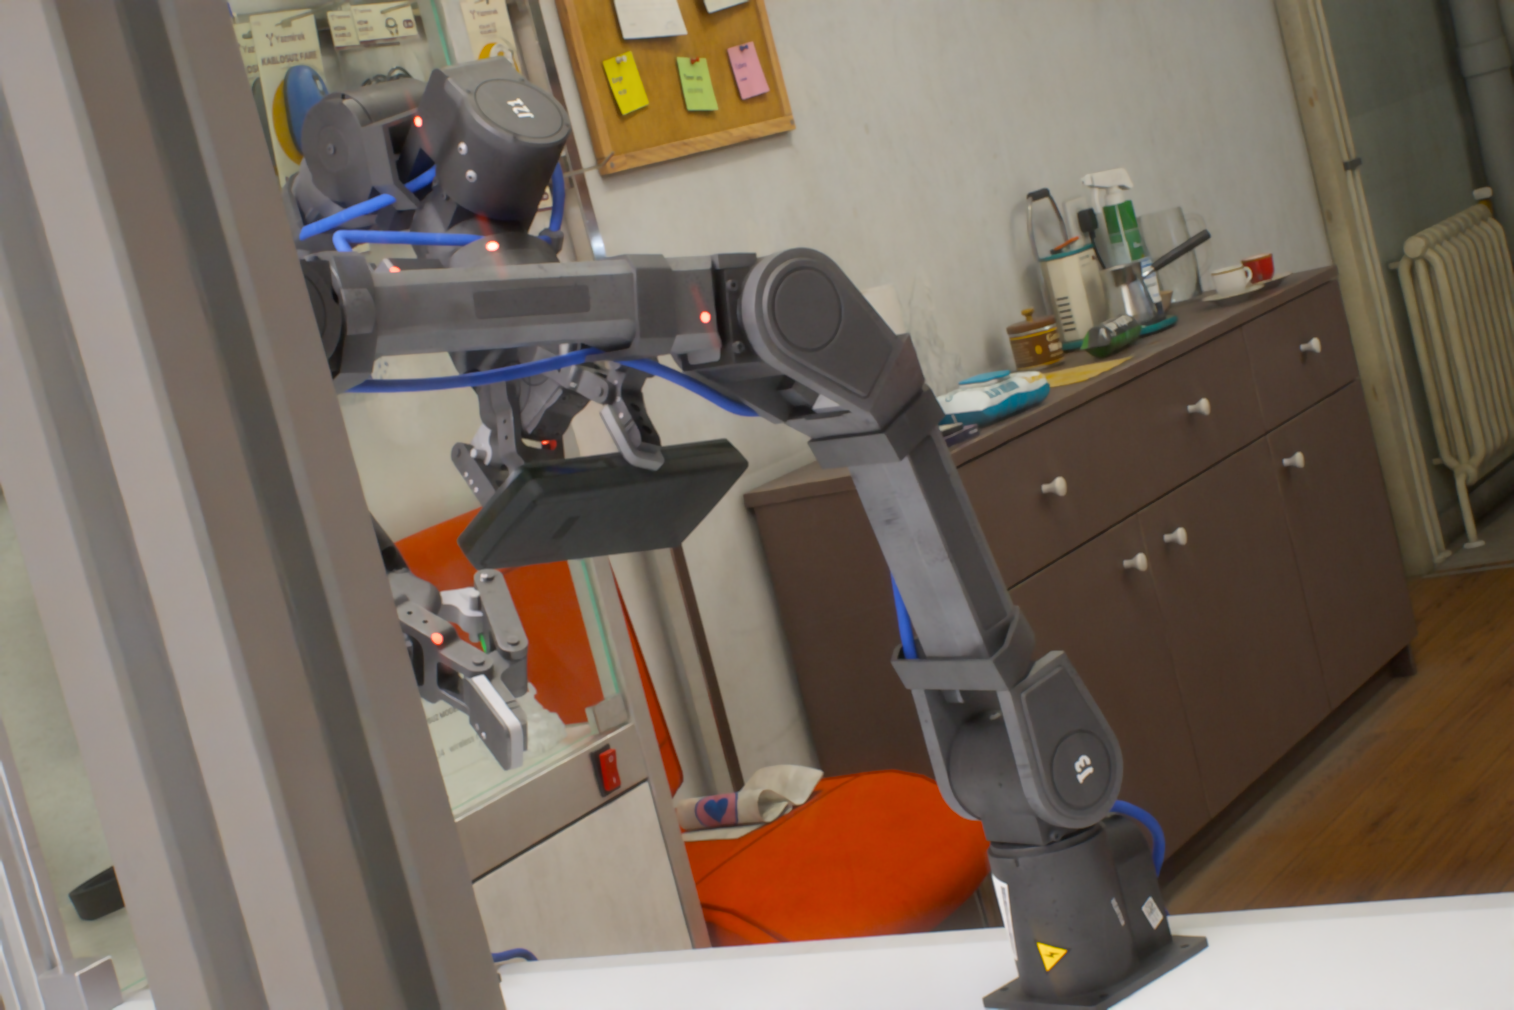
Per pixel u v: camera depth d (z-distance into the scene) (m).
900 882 3.081
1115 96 5.215
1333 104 6.086
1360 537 5.051
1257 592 4.617
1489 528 6.446
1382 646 5.063
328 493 0.447
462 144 1.443
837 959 1.645
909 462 1.401
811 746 3.992
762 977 1.647
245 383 0.443
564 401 1.419
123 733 0.441
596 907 2.771
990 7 4.827
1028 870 1.446
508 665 1.120
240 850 0.434
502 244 1.451
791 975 1.636
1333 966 1.415
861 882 3.056
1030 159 4.873
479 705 1.100
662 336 1.318
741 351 1.340
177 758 0.445
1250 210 5.696
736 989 1.636
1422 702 5.022
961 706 1.483
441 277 1.256
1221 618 4.479
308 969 0.433
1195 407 4.482
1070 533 4.068
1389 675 5.239
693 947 2.902
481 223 1.471
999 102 4.803
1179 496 4.411
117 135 0.420
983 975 1.544
